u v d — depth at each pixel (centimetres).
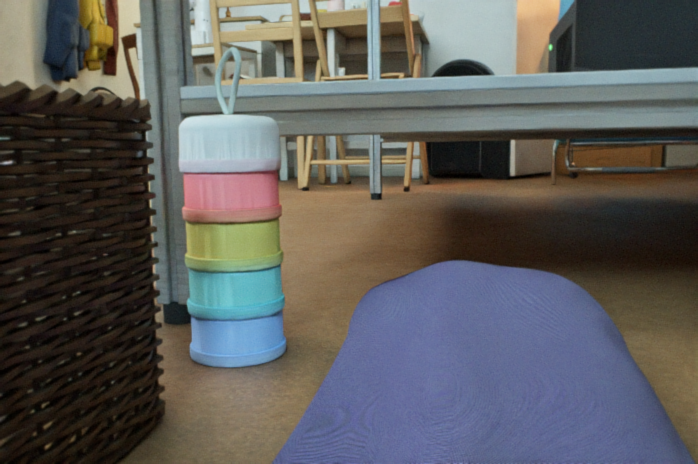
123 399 36.2
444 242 114.7
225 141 48.7
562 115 55.1
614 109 55.1
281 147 341.5
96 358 33.8
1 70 379.0
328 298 73.9
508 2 342.7
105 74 515.7
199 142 49.1
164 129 62.3
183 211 51.7
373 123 58.0
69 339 31.6
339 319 64.8
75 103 31.3
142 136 38.7
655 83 53.6
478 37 348.0
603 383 32.2
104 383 34.8
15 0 389.9
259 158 49.9
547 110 56.0
